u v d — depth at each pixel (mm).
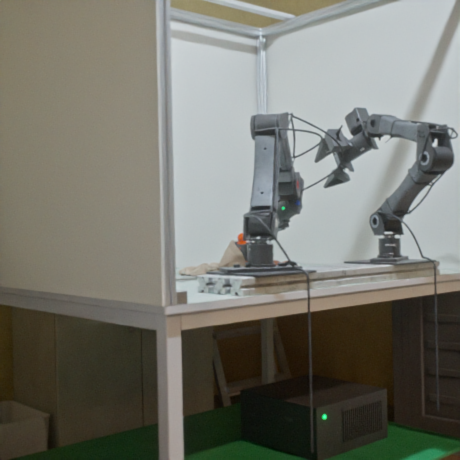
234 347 3567
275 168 1745
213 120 2792
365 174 2572
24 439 2431
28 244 1841
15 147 1890
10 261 1927
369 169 2558
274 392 2290
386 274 1905
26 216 1847
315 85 2746
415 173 1902
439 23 2332
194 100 2730
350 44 2613
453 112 2299
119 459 2148
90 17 1584
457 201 2294
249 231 1699
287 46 2856
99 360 2623
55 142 1719
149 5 1411
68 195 1675
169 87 1413
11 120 1906
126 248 1490
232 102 2860
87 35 1595
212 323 1494
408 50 2424
